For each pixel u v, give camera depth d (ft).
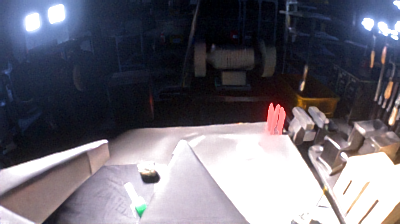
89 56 4.642
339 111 4.210
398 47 2.345
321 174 2.559
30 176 0.214
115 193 1.927
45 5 19.420
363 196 1.589
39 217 0.205
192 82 4.813
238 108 9.242
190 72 13.527
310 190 1.942
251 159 2.449
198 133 2.938
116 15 20.060
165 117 8.577
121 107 7.705
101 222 1.581
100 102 9.836
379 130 2.342
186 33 22.279
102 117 8.531
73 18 20.343
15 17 18.919
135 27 12.048
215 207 0.177
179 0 20.787
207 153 2.561
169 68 14.366
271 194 1.955
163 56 17.430
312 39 8.072
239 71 4.237
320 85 4.382
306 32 9.203
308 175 2.143
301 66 15.338
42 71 4.129
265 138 2.814
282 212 1.740
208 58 4.174
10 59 9.684
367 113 3.719
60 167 0.290
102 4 20.308
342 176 2.114
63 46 11.002
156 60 16.355
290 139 2.974
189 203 0.186
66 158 0.318
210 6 20.915
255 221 1.679
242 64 4.139
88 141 2.695
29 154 4.402
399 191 1.179
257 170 2.279
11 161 3.658
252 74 5.323
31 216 0.188
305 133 2.998
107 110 9.094
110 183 2.043
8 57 9.369
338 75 4.143
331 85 4.607
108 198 1.855
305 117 2.865
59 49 10.876
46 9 19.642
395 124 2.577
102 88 11.475
